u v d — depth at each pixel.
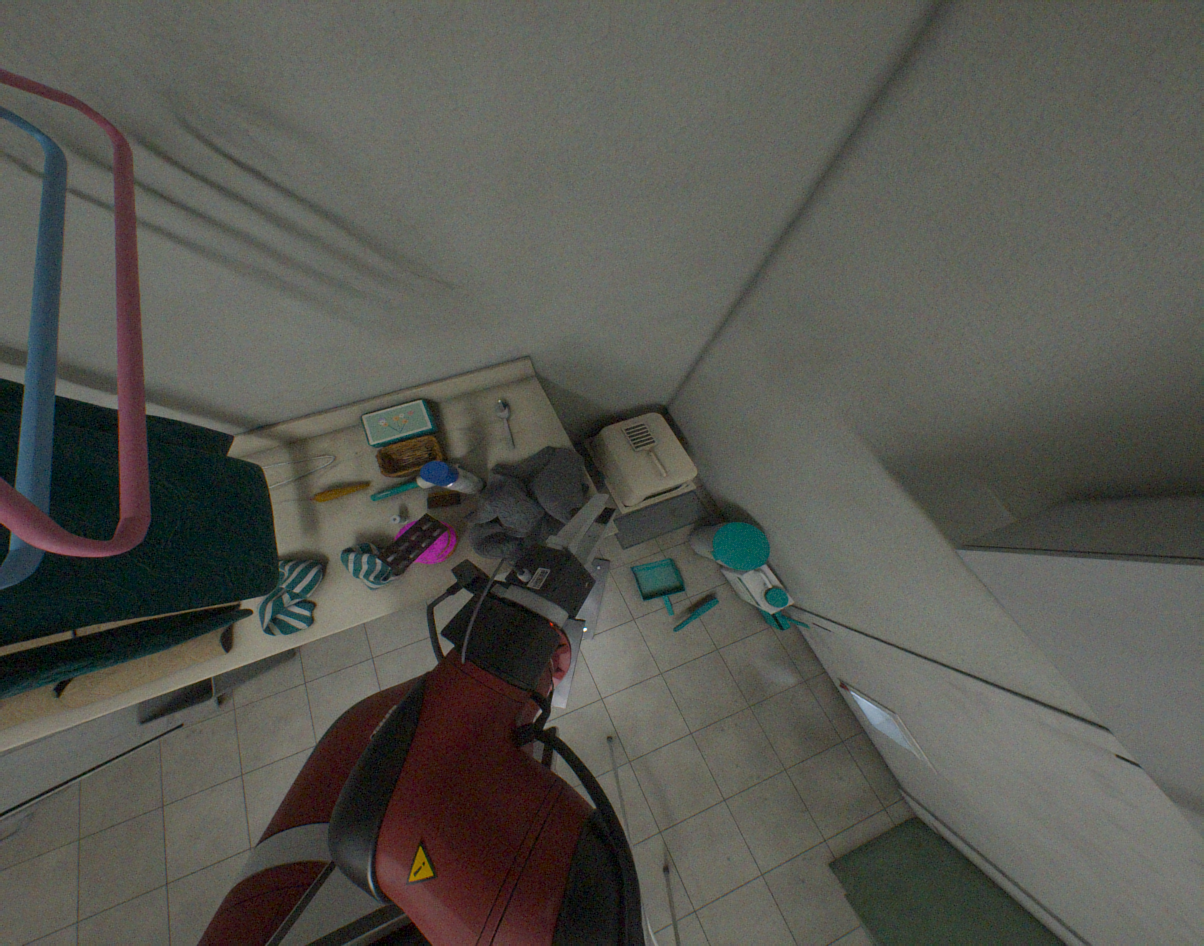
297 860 0.316
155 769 1.261
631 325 0.827
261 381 0.593
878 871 1.140
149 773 1.256
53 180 0.215
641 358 1.032
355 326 0.546
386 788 0.179
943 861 1.109
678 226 0.570
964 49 0.382
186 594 0.460
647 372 1.159
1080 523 0.396
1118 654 0.339
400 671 1.391
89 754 0.983
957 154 0.423
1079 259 0.376
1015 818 0.836
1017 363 0.460
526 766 0.200
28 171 0.278
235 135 0.297
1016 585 0.396
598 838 0.167
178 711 1.066
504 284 0.565
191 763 1.269
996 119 0.384
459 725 0.204
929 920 0.993
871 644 1.027
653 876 1.187
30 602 0.347
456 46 0.290
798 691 1.397
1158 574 0.289
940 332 0.522
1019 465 0.508
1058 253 0.387
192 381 0.543
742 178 0.520
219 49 0.252
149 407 0.565
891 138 0.472
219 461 0.590
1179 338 0.343
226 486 0.586
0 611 0.327
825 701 1.387
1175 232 0.320
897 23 0.386
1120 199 0.338
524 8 0.282
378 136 0.330
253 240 0.380
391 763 0.188
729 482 1.431
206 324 0.457
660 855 1.207
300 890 0.300
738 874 1.193
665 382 1.323
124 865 1.166
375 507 0.751
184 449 0.544
